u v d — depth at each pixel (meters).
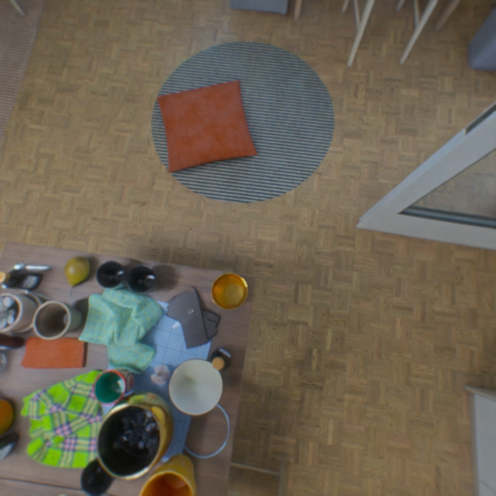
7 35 2.101
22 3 2.156
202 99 1.770
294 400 1.552
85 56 2.059
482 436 1.393
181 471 0.727
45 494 0.833
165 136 1.902
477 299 1.637
